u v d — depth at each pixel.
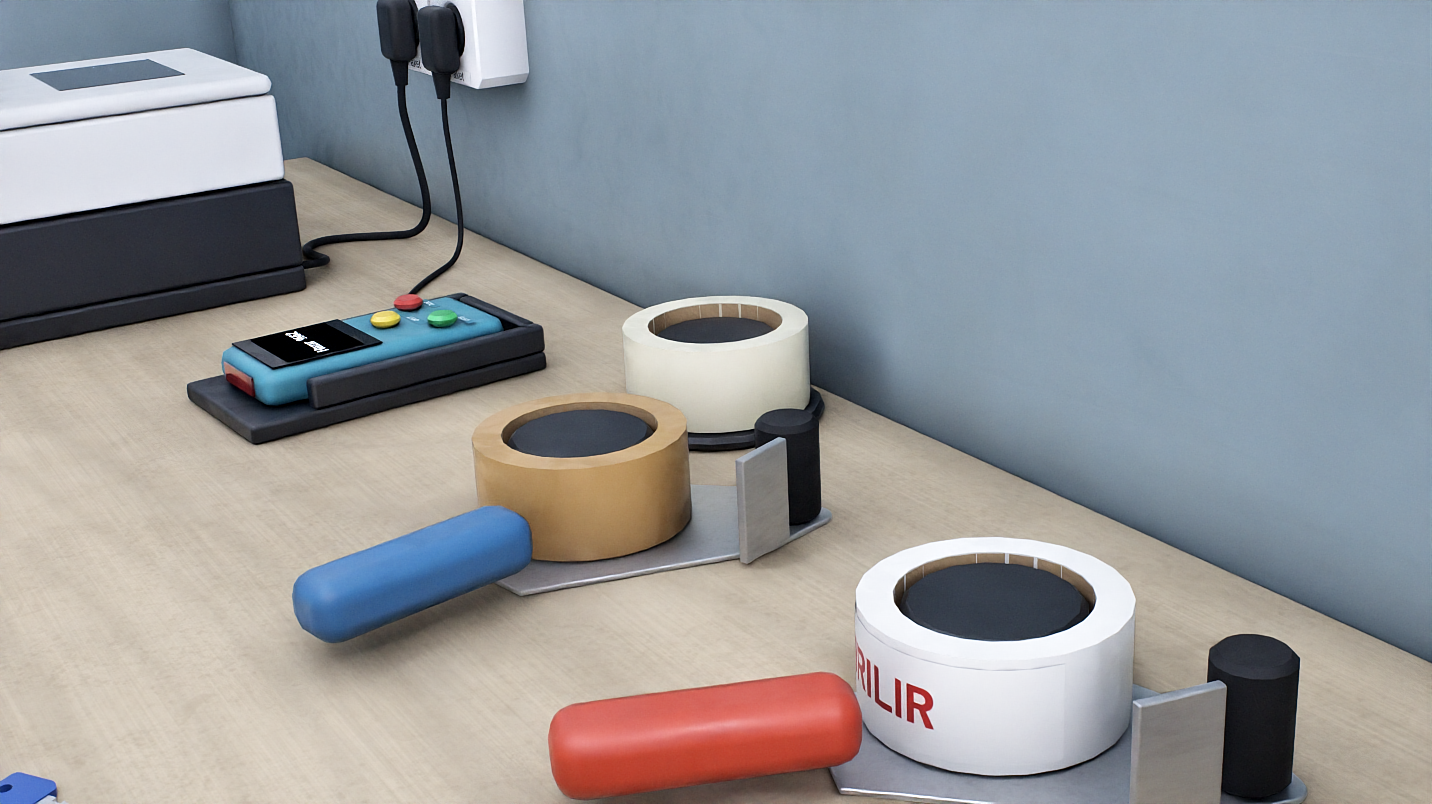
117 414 1.096
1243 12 0.744
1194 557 0.832
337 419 1.058
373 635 0.797
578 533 0.846
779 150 1.072
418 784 0.677
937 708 0.654
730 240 1.144
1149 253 0.823
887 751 0.677
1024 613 0.678
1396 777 0.649
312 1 1.721
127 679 0.768
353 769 0.689
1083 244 0.860
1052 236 0.878
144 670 0.775
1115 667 0.660
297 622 0.813
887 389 1.030
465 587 0.795
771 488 0.845
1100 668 0.653
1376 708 0.696
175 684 0.762
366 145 1.681
